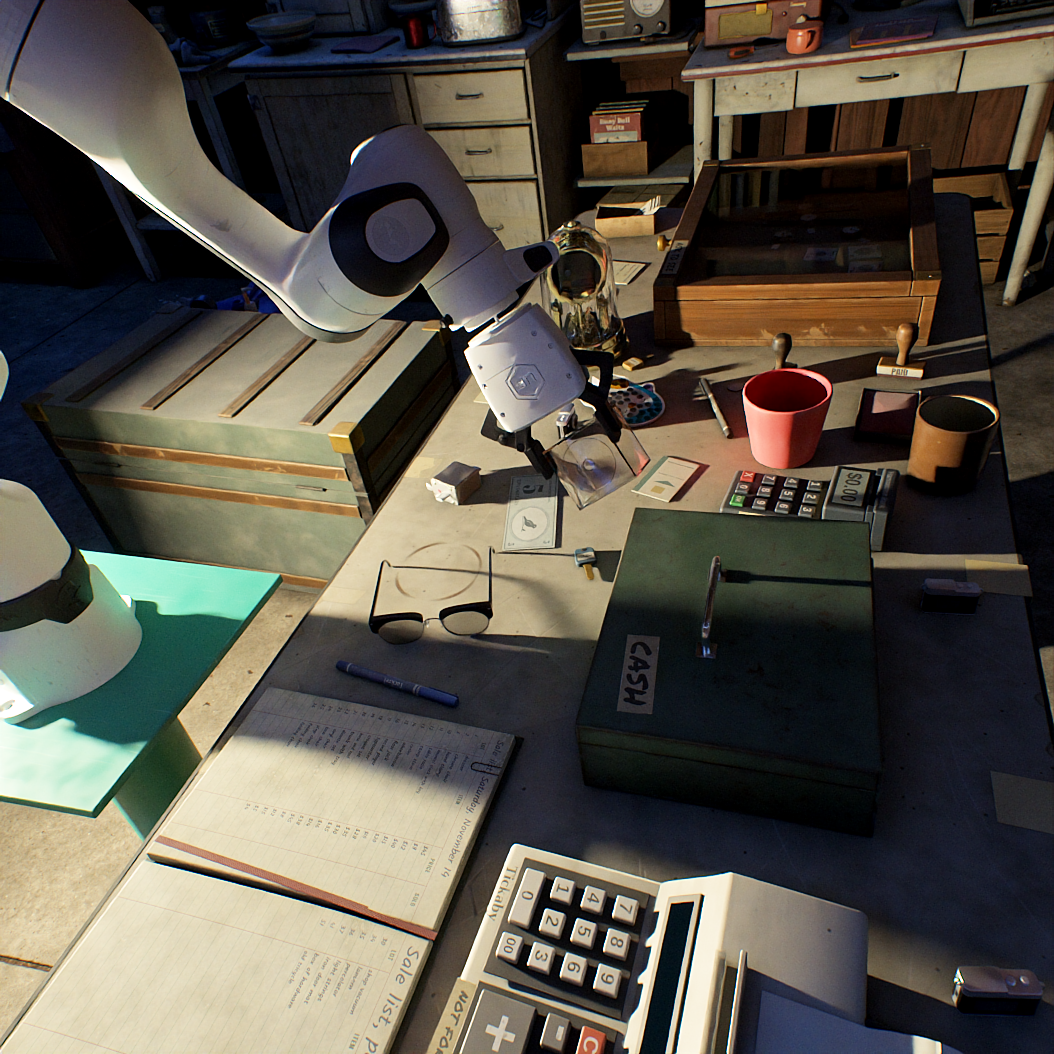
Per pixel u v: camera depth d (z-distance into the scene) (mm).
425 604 1005
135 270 4052
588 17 2950
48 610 938
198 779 857
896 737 795
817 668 750
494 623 966
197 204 778
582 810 774
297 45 3061
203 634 1044
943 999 636
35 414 2025
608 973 630
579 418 1276
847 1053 546
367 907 717
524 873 699
